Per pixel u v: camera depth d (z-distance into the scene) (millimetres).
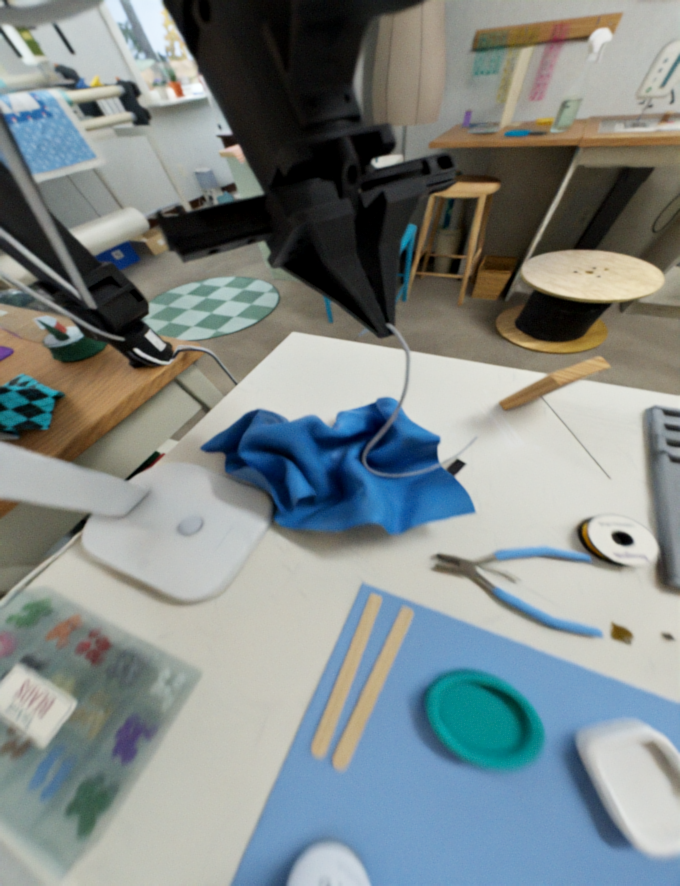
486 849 147
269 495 256
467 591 217
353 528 251
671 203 1377
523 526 242
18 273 1685
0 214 227
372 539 245
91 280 289
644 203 1408
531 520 245
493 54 1189
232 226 125
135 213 2082
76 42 2080
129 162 2604
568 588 213
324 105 106
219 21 95
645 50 1071
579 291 1146
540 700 178
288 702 187
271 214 124
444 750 168
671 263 1285
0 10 131
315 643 204
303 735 176
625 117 1174
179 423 505
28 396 339
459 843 148
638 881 138
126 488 240
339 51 96
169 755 176
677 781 152
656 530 233
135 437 441
